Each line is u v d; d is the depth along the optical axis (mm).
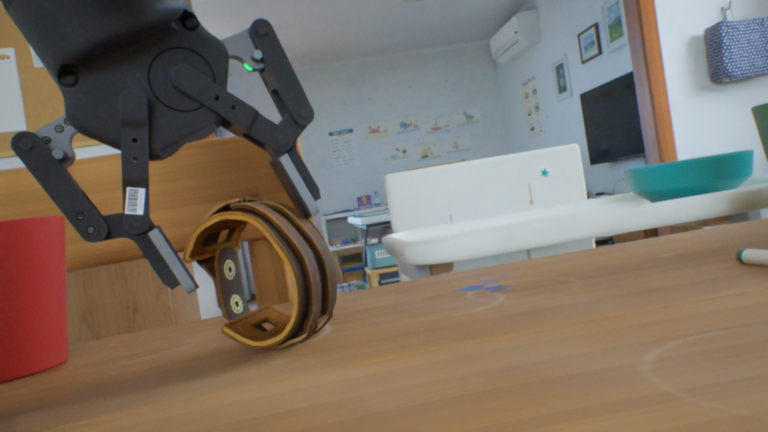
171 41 304
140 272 1896
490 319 298
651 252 430
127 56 296
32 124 2260
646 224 547
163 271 308
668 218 549
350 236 6709
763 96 2602
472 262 1005
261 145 339
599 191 4988
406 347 270
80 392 295
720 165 613
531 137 6198
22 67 2257
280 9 4763
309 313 301
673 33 2559
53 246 372
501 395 191
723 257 368
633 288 319
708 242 435
